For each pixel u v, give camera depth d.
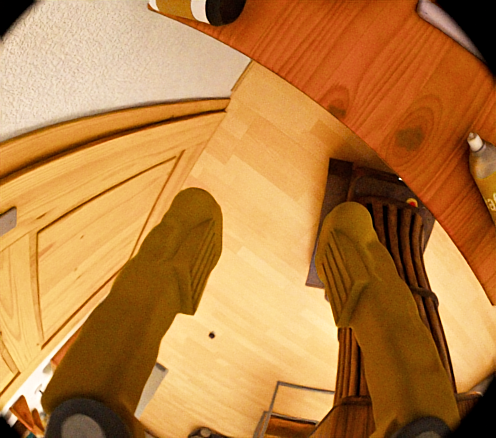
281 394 1.748
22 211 0.332
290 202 1.128
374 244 0.091
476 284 0.955
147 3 0.293
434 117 0.231
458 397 0.257
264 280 1.335
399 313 0.064
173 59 0.493
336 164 0.904
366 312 0.071
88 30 0.247
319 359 1.470
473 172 0.212
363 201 0.813
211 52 0.606
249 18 0.251
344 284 0.081
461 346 1.119
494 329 0.986
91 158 0.444
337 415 0.297
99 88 0.367
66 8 0.183
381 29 0.209
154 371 1.944
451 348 1.150
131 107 0.494
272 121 1.008
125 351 0.053
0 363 0.436
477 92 0.189
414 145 0.256
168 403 2.456
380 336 0.061
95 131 0.424
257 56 0.272
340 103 0.267
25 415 0.671
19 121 0.251
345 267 0.081
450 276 1.001
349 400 0.314
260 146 1.066
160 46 0.419
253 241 1.261
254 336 1.533
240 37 0.265
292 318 1.388
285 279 1.295
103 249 0.819
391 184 0.776
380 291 0.070
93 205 0.577
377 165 0.945
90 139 0.426
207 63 0.638
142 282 0.072
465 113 0.210
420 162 0.261
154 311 0.068
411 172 0.270
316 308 1.314
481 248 0.264
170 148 0.784
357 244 0.088
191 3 0.210
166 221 0.101
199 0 0.203
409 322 0.060
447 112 0.221
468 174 0.239
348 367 0.459
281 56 0.263
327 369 1.492
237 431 2.332
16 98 0.220
